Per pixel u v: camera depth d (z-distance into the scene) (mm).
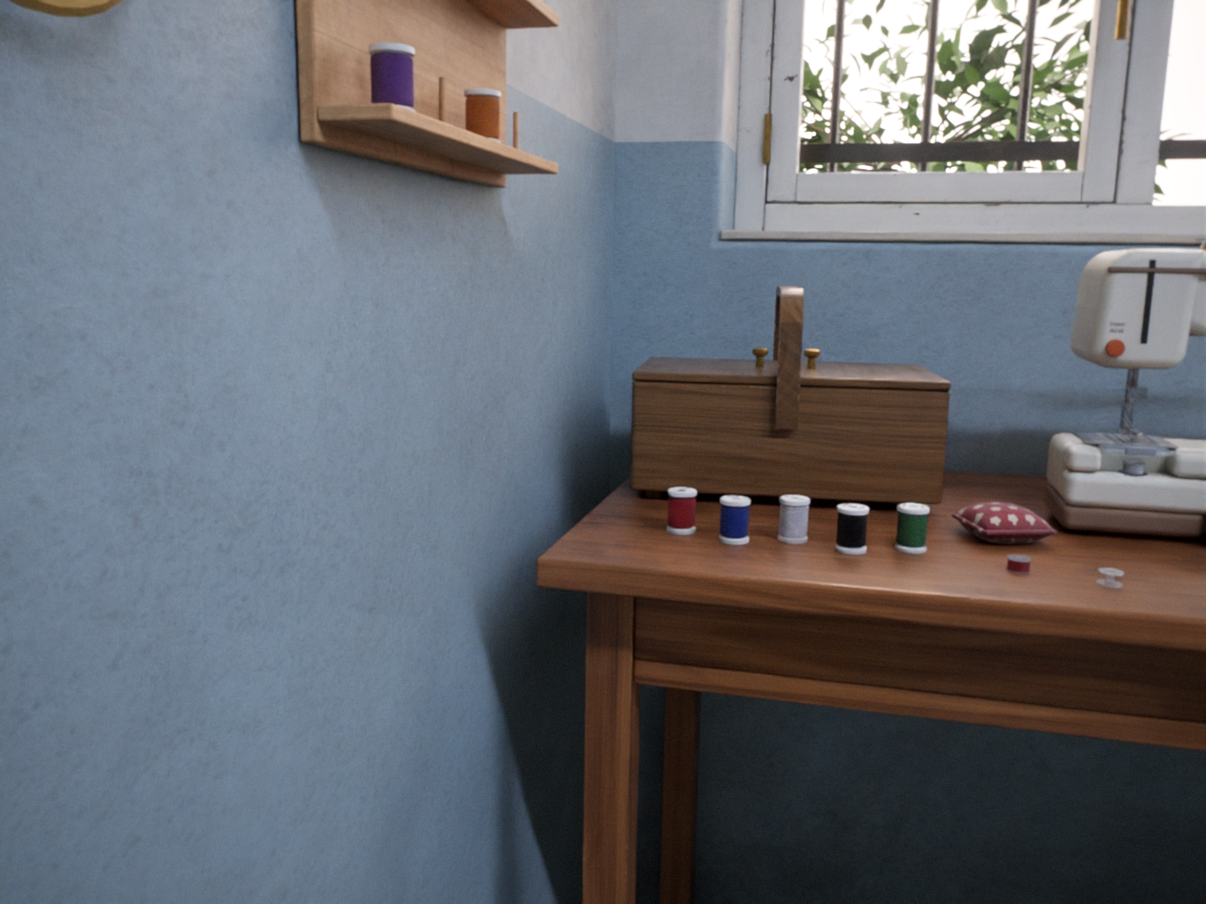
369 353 713
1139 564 905
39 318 423
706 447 1096
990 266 1282
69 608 449
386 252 729
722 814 1496
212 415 541
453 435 873
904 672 876
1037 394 1293
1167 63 1327
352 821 729
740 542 947
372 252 708
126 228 470
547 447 1148
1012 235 1271
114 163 460
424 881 868
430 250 804
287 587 625
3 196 401
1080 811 1366
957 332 1305
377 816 769
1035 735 1364
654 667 933
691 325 1388
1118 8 1292
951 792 1406
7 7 398
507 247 979
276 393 600
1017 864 1399
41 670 435
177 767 530
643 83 1351
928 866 1431
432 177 799
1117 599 806
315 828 677
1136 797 1345
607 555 904
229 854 580
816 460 1082
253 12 556
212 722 557
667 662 930
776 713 1450
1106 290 961
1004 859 1403
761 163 1475
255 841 606
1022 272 1274
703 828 1508
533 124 1033
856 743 1428
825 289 1336
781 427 1070
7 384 409
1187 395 1250
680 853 1434
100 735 472
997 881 1410
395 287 747
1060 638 839
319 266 640
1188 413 1253
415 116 618
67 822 455
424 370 806
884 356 1332
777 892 1495
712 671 919
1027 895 1403
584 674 1380
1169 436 1263
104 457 464
